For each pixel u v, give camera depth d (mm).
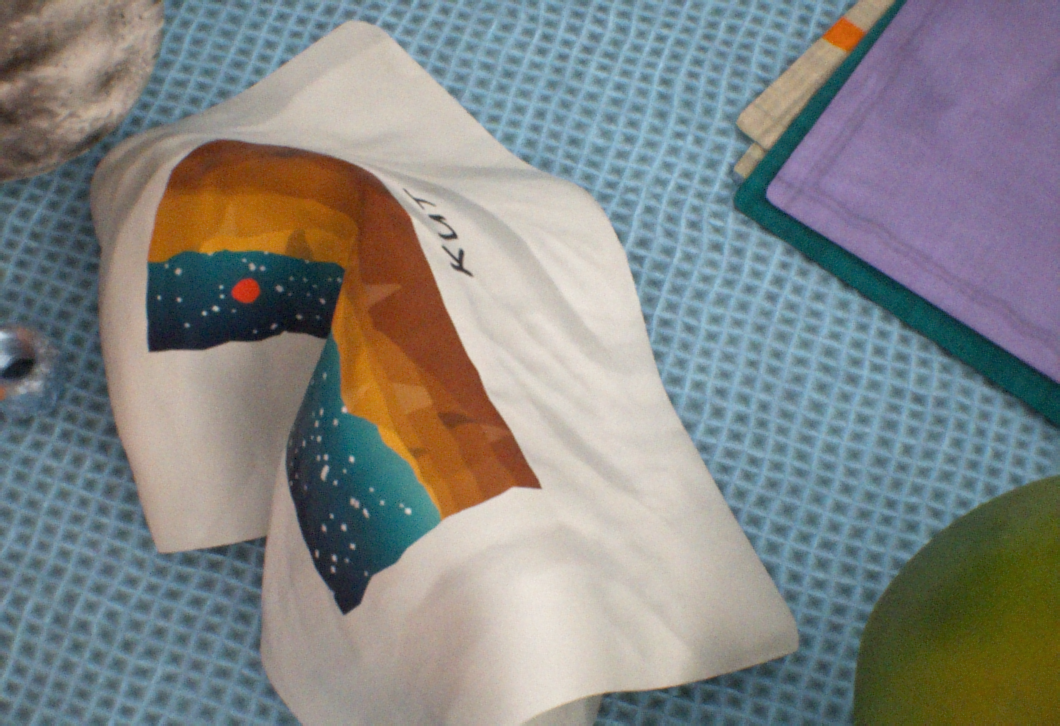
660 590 347
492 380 343
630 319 403
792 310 417
